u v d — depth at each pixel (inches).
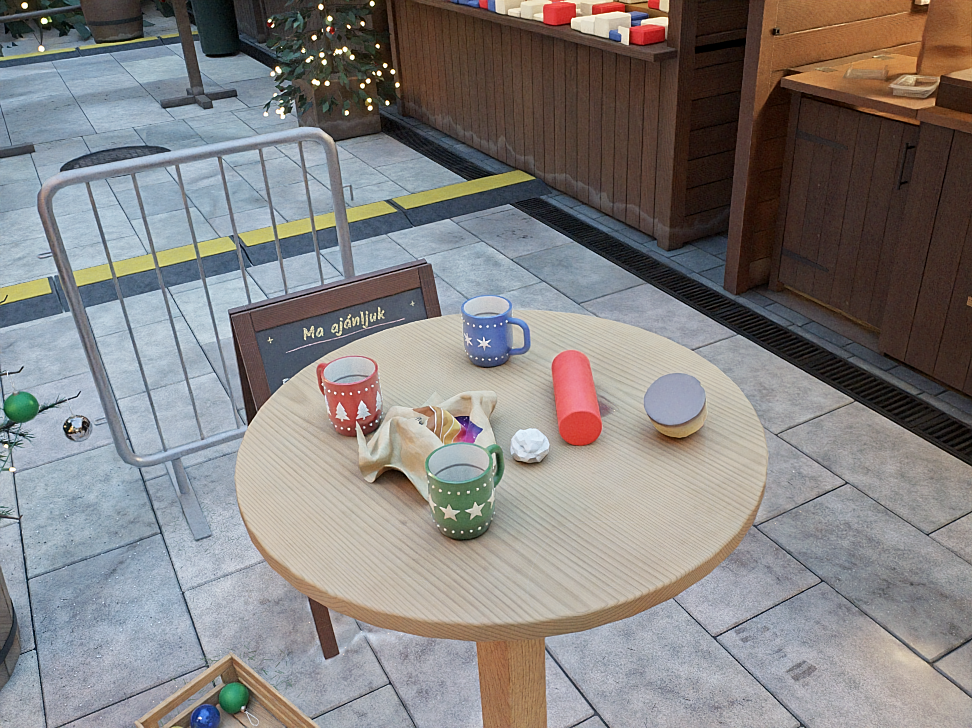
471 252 176.77
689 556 37.76
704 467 42.99
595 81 178.65
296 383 51.88
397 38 258.20
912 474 109.64
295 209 203.64
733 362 134.92
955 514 102.96
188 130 268.72
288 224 189.29
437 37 235.63
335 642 89.09
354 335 83.98
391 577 37.62
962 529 100.73
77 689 87.73
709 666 86.07
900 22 145.58
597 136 183.55
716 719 80.89
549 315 57.62
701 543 38.42
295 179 222.55
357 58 245.30
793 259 148.33
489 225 188.77
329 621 88.34
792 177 143.33
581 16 180.46
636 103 169.02
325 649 88.73
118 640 93.01
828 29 138.60
